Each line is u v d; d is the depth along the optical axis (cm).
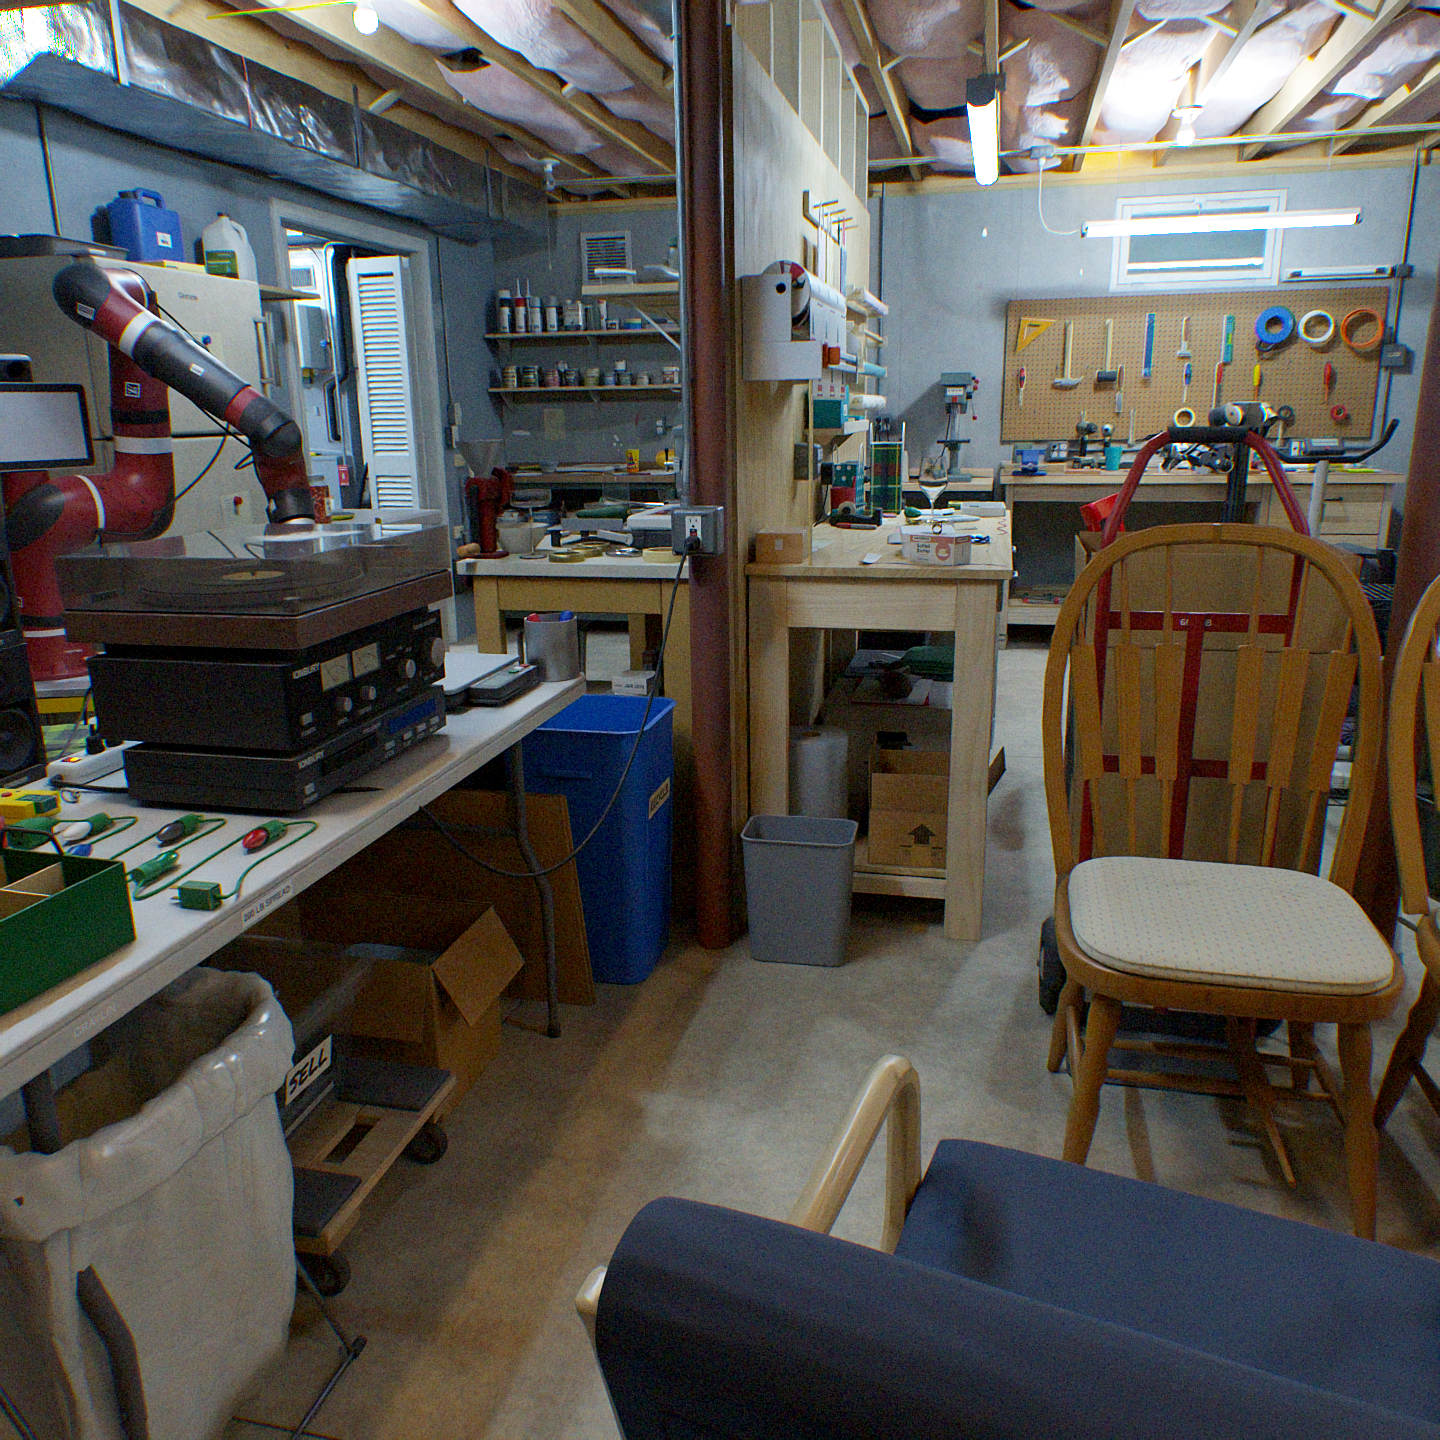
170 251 390.6
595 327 674.6
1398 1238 178.0
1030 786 390.1
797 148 309.0
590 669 576.8
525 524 305.1
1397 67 424.2
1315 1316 112.4
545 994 252.5
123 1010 110.7
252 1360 141.7
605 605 278.3
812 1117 210.8
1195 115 486.1
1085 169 608.7
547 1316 165.6
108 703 154.3
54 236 300.6
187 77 353.7
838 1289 64.3
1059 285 611.1
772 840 260.2
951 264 620.9
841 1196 109.5
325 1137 183.1
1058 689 208.3
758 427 276.3
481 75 426.5
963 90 477.5
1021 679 540.6
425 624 181.7
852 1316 62.8
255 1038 132.5
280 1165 140.8
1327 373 585.2
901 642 415.6
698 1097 217.5
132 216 375.0
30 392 220.1
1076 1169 133.8
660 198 653.4
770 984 259.6
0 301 297.4
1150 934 174.6
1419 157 564.6
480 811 233.1
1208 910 182.9
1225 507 539.8
